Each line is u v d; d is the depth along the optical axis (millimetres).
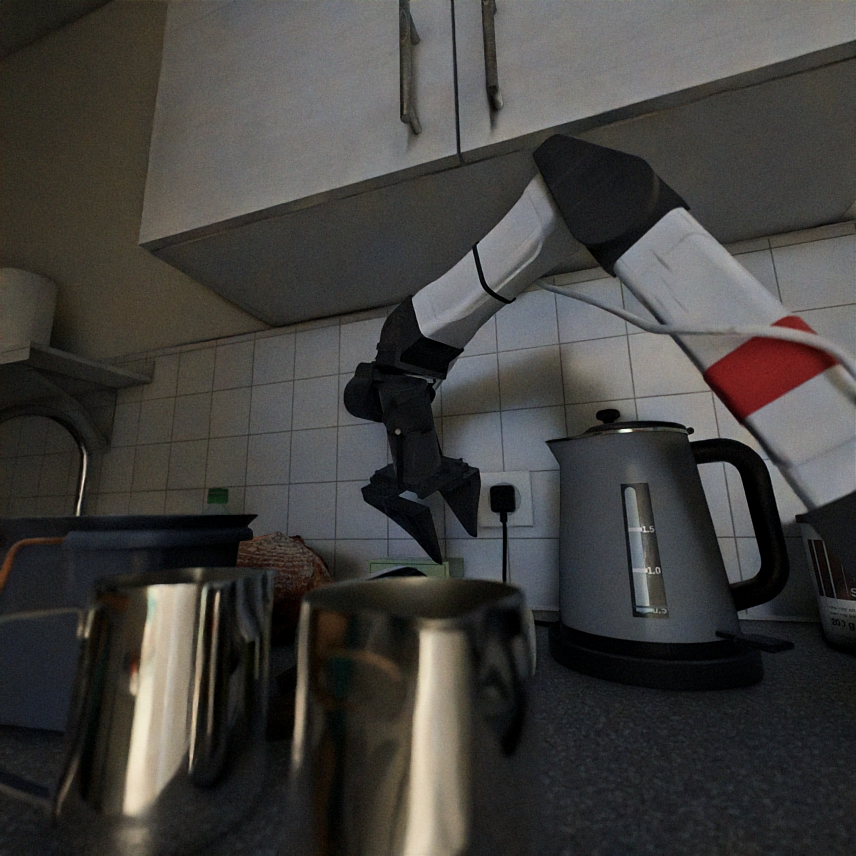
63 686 302
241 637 219
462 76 515
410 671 129
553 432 703
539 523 684
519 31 501
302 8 629
